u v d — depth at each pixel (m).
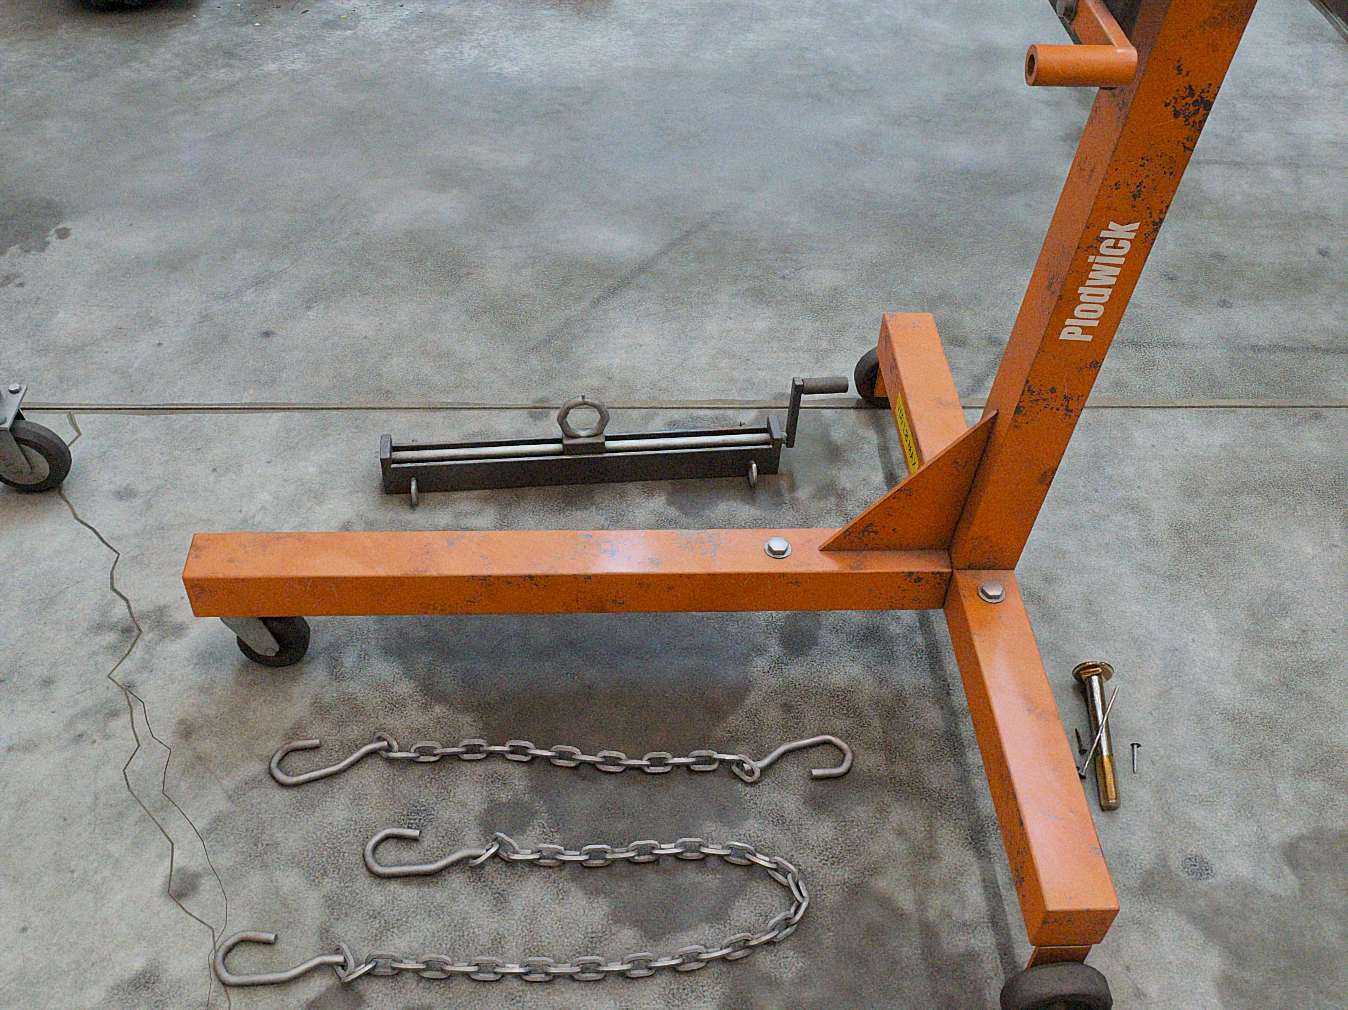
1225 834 1.279
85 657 1.379
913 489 1.253
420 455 1.551
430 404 1.684
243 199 2.005
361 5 2.492
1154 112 0.957
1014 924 1.203
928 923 1.201
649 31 2.460
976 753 1.335
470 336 1.788
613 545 1.302
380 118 2.194
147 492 1.554
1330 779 1.329
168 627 1.411
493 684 1.374
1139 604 1.488
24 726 1.315
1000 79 2.377
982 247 1.989
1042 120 2.275
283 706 1.344
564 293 1.865
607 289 1.876
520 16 2.484
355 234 1.950
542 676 1.383
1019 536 1.265
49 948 1.152
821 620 1.453
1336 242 2.036
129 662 1.376
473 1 2.522
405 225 1.972
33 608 1.423
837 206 2.055
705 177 2.101
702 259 1.938
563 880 1.217
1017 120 2.272
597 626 1.435
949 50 2.451
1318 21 2.603
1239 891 1.236
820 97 2.303
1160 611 1.481
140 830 1.238
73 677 1.360
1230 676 1.419
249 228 1.951
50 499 1.540
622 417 1.681
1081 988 1.070
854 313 1.858
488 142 2.152
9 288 1.825
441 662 1.392
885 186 2.102
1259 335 1.857
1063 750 1.148
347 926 1.177
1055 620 1.466
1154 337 1.845
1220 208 2.093
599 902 1.203
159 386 1.690
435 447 1.570
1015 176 2.139
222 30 2.397
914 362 1.526
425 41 2.397
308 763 1.297
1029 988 1.079
